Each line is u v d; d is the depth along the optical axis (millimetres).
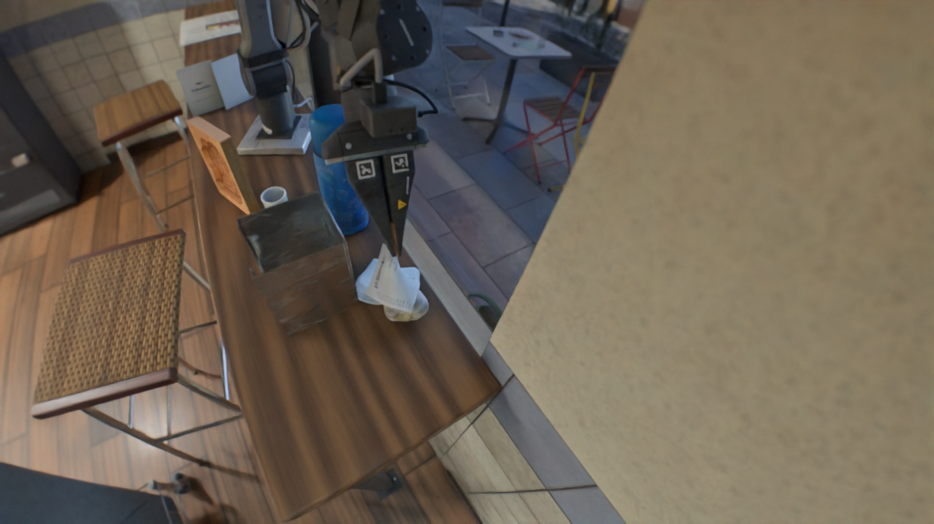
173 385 1183
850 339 98
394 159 344
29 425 922
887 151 72
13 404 942
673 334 176
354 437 350
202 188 543
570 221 214
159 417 1097
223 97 685
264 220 370
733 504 170
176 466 1011
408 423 369
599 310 222
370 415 368
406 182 361
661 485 225
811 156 93
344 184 443
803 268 108
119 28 1428
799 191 101
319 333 418
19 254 1359
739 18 94
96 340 545
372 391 385
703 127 124
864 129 76
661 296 175
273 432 337
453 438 811
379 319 444
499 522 789
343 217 489
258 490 1031
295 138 637
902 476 85
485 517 930
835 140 84
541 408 348
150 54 1643
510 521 683
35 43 1165
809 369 115
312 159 628
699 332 161
